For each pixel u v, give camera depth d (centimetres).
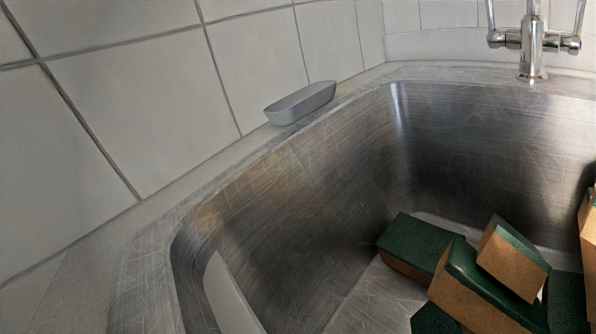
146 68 12.3
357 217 34.7
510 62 45.1
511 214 40.1
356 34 44.9
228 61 21.4
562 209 36.0
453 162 40.2
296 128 24.5
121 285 5.9
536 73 32.3
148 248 8.4
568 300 27.5
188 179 16.3
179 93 15.9
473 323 22.3
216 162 19.2
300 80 34.1
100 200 9.3
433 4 46.4
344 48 42.6
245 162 18.4
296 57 32.4
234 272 15.6
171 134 15.6
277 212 21.4
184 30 15.3
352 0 41.6
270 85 28.6
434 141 39.9
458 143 38.2
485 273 25.4
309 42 34.3
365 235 36.6
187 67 16.4
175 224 10.6
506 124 33.8
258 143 22.6
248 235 17.8
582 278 30.1
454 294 22.1
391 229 38.5
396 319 30.4
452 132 37.8
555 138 31.9
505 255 24.1
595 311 19.1
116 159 10.5
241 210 17.1
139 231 9.2
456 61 47.8
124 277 6.3
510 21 42.8
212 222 14.0
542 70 32.5
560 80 33.9
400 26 51.5
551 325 25.0
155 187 14.1
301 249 24.6
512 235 24.4
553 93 29.7
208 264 12.7
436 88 35.7
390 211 42.8
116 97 10.1
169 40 14.0
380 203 40.0
